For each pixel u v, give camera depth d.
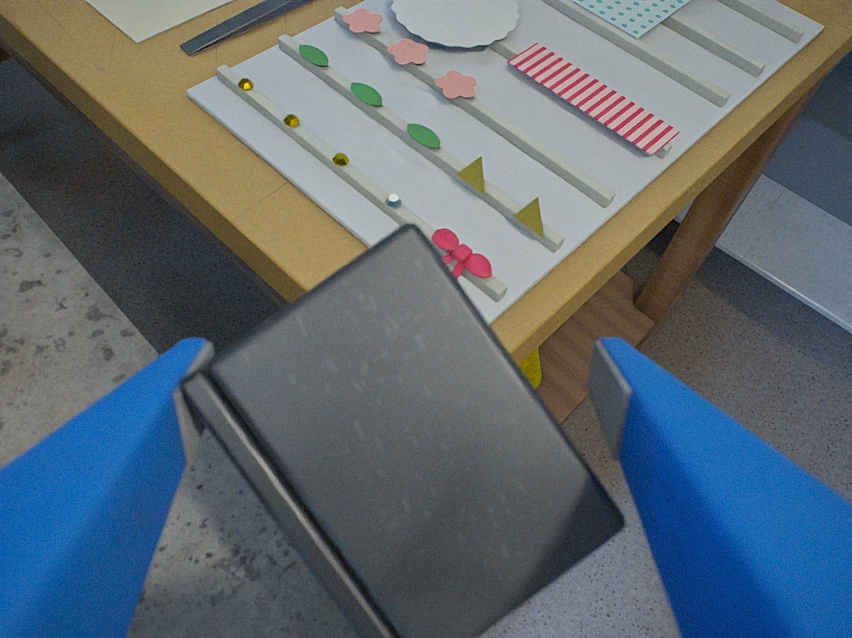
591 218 0.327
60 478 0.085
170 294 1.234
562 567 0.108
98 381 0.219
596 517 0.109
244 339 0.106
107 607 0.084
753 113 0.386
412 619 0.107
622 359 0.120
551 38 0.402
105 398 0.104
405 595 0.107
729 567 0.077
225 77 0.350
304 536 0.106
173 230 1.313
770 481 0.087
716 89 0.377
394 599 0.107
